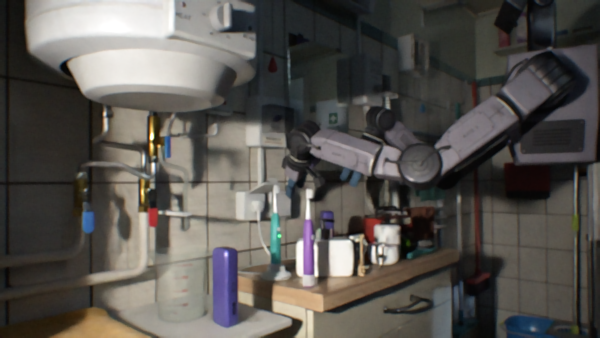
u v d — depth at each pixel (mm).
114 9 600
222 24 649
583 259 2389
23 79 838
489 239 2735
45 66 746
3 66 812
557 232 2476
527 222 2584
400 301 1260
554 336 2199
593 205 1055
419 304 1354
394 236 1351
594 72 964
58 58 684
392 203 1821
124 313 951
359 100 1651
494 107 928
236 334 815
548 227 2508
